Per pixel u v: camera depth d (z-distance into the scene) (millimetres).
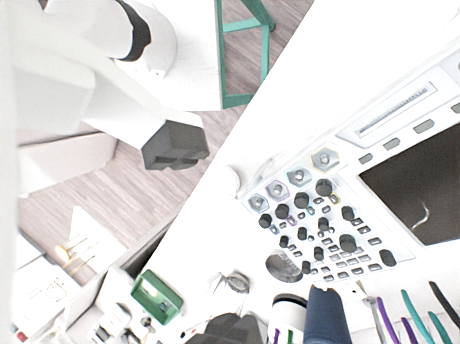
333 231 260
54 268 2489
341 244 248
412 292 376
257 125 374
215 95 558
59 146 1395
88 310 1153
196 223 532
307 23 287
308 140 273
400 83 179
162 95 630
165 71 585
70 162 1579
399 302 394
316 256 268
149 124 57
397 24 254
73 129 53
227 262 541
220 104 564
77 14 353
